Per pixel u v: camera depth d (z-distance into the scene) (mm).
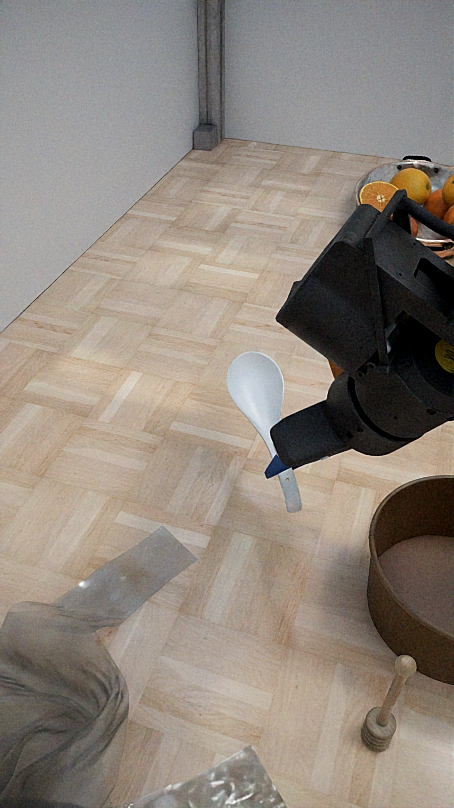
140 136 1050
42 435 670
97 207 967
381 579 453
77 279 903
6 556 558
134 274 913
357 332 332
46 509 596
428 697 467
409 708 461
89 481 622
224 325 819
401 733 448
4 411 697
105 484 619
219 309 846
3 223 764
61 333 806
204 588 534
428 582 527
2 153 734
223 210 1067
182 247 972
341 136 1241
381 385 354
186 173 1183
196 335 802
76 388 726
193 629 507
